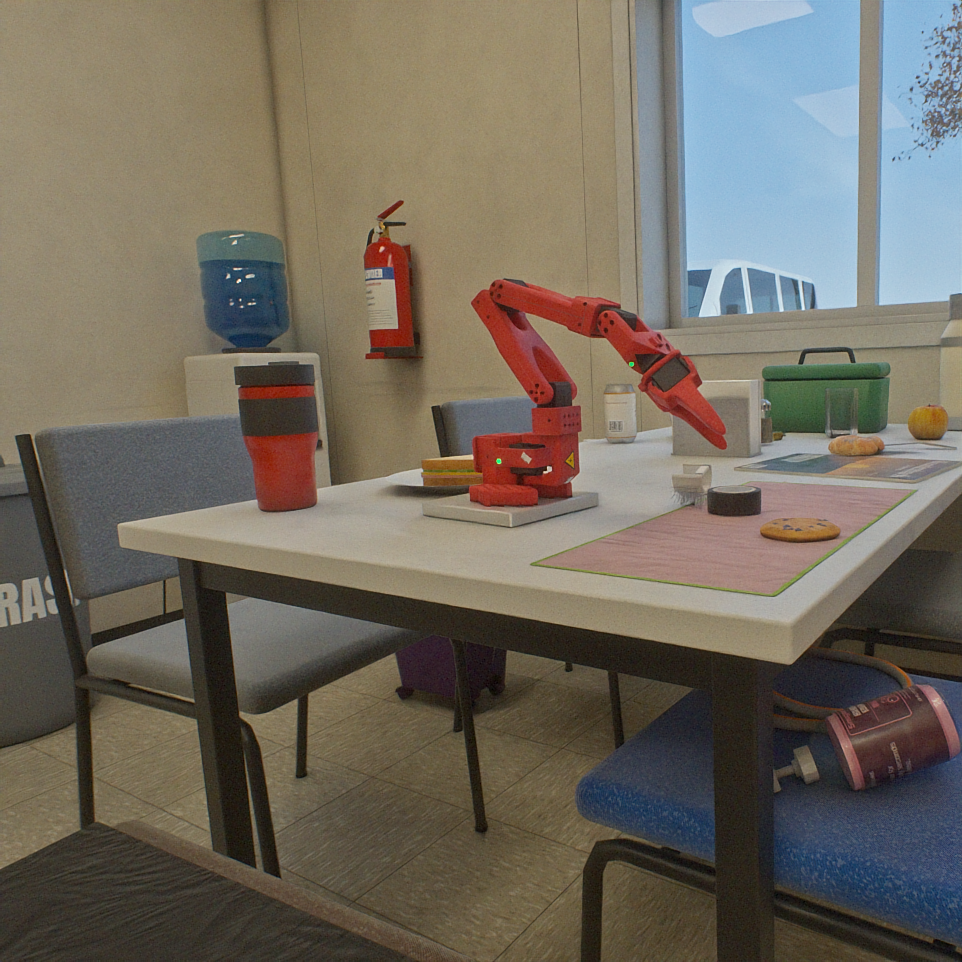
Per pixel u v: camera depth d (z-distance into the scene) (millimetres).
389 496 1019
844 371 1661
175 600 2725
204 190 2742
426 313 2706
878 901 644
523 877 1389
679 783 793
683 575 589
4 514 1883
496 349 2570
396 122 2651
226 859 696
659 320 2349
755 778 552
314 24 2783
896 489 943
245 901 634
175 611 2724
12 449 2293
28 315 2311
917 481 993
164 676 1166
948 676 1970
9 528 1895
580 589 564
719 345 2154
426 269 2677
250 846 966
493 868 1417
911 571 1550
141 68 2546
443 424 1850
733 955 583
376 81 2671
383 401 2879
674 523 783
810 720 889
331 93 2789
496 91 2423
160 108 2603
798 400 1714
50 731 2018
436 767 1786
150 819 1610
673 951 1203
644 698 2121
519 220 2448
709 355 2182
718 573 592
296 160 2933
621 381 2341
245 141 2863
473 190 2524
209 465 1484
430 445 2788
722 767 564
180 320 2693
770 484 1008
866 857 667
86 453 1297
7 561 1900
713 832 725
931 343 1873
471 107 2481
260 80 2902
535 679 2275
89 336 2453
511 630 657
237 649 1226
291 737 1957
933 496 893
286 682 1118
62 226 2375
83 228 2424
